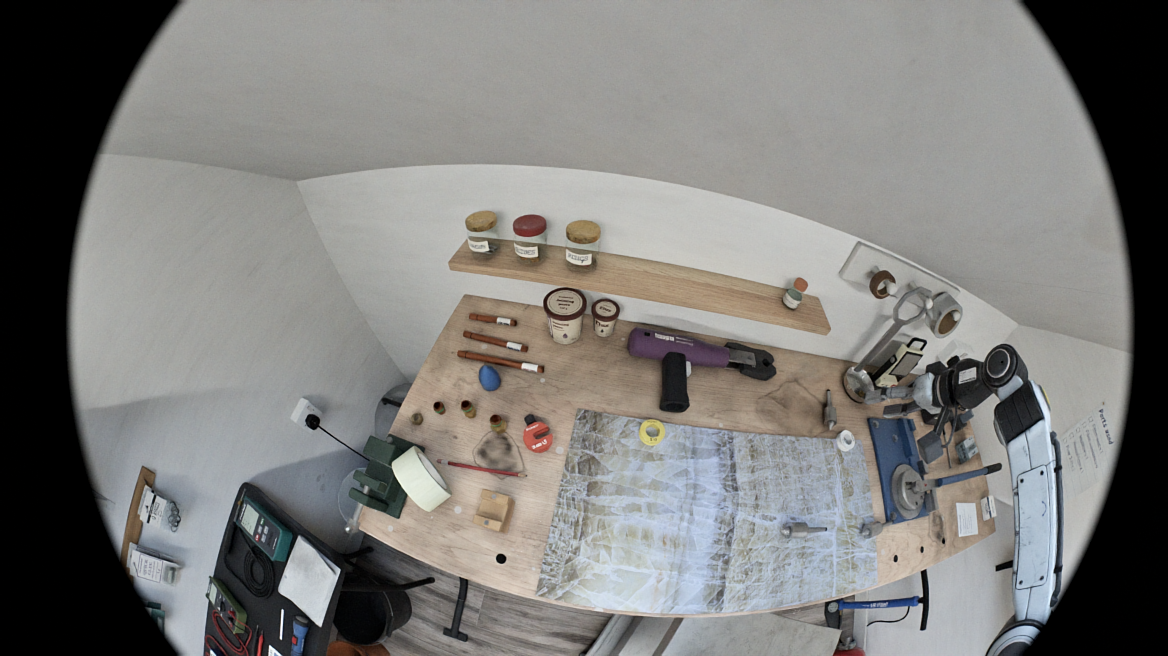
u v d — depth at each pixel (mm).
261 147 276
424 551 389
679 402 568
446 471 491
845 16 77
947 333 458
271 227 506
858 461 526
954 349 553
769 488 501
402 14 117
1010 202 110
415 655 643
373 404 1084
